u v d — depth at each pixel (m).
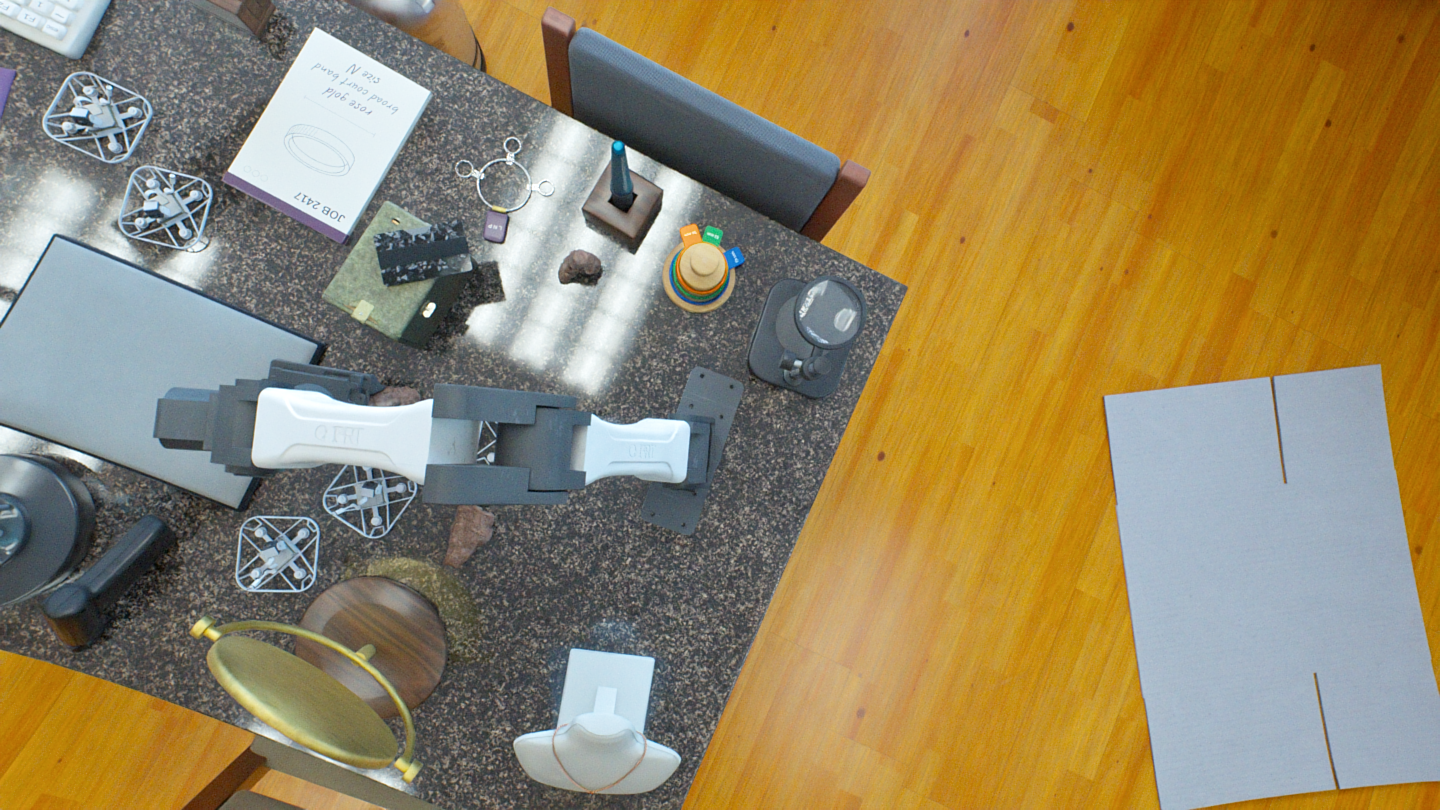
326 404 0.738
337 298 0.962
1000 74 1.998
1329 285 2.071
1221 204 2.048
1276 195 2.067
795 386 1.124
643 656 1.095
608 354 1.110
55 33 1.030
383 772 1.051
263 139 1.063
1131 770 1.946
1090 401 1.982
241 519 1.047
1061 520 1.958
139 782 1.703
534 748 0.903
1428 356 2.091
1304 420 2.035
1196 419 2.001
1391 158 2.107
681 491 1.102
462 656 1.069
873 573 1.898
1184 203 2.037
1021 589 1.938
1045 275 1.986
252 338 1.045
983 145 1.984
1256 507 2.011
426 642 1.047
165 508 1.038
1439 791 2.029
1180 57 2.056
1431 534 2.066
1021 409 1.961
